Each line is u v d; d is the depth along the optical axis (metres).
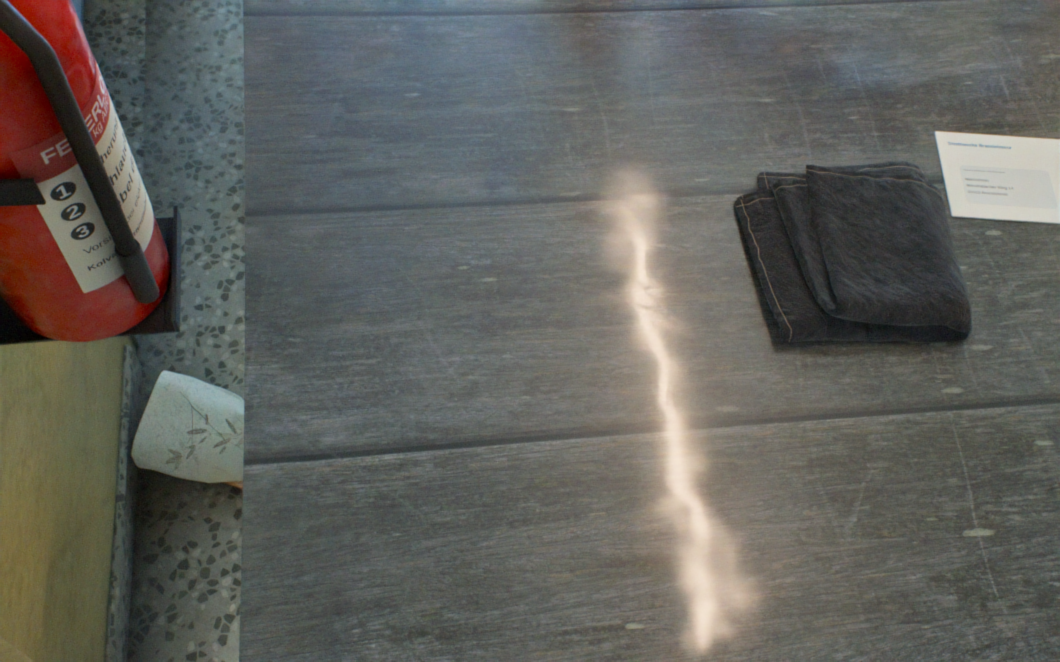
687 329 1.004
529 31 1.169
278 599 0.845
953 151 1.140
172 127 1.968
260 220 1.015
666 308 1.013
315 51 1.124
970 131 1.160
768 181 1.093
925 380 1.003
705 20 1.204
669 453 0.939
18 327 1.065
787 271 1.027
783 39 1.201
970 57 1.213
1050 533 0.940
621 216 1.061
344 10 1.156
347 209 1.031
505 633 0.849
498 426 0.935
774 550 0.906
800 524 0.920
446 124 1.095
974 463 0.966
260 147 1.057
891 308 0.989
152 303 1.075
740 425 0.960
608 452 0.934
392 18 1.158
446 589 0.861
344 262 1.002
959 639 0.886
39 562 1.199
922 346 1.021
